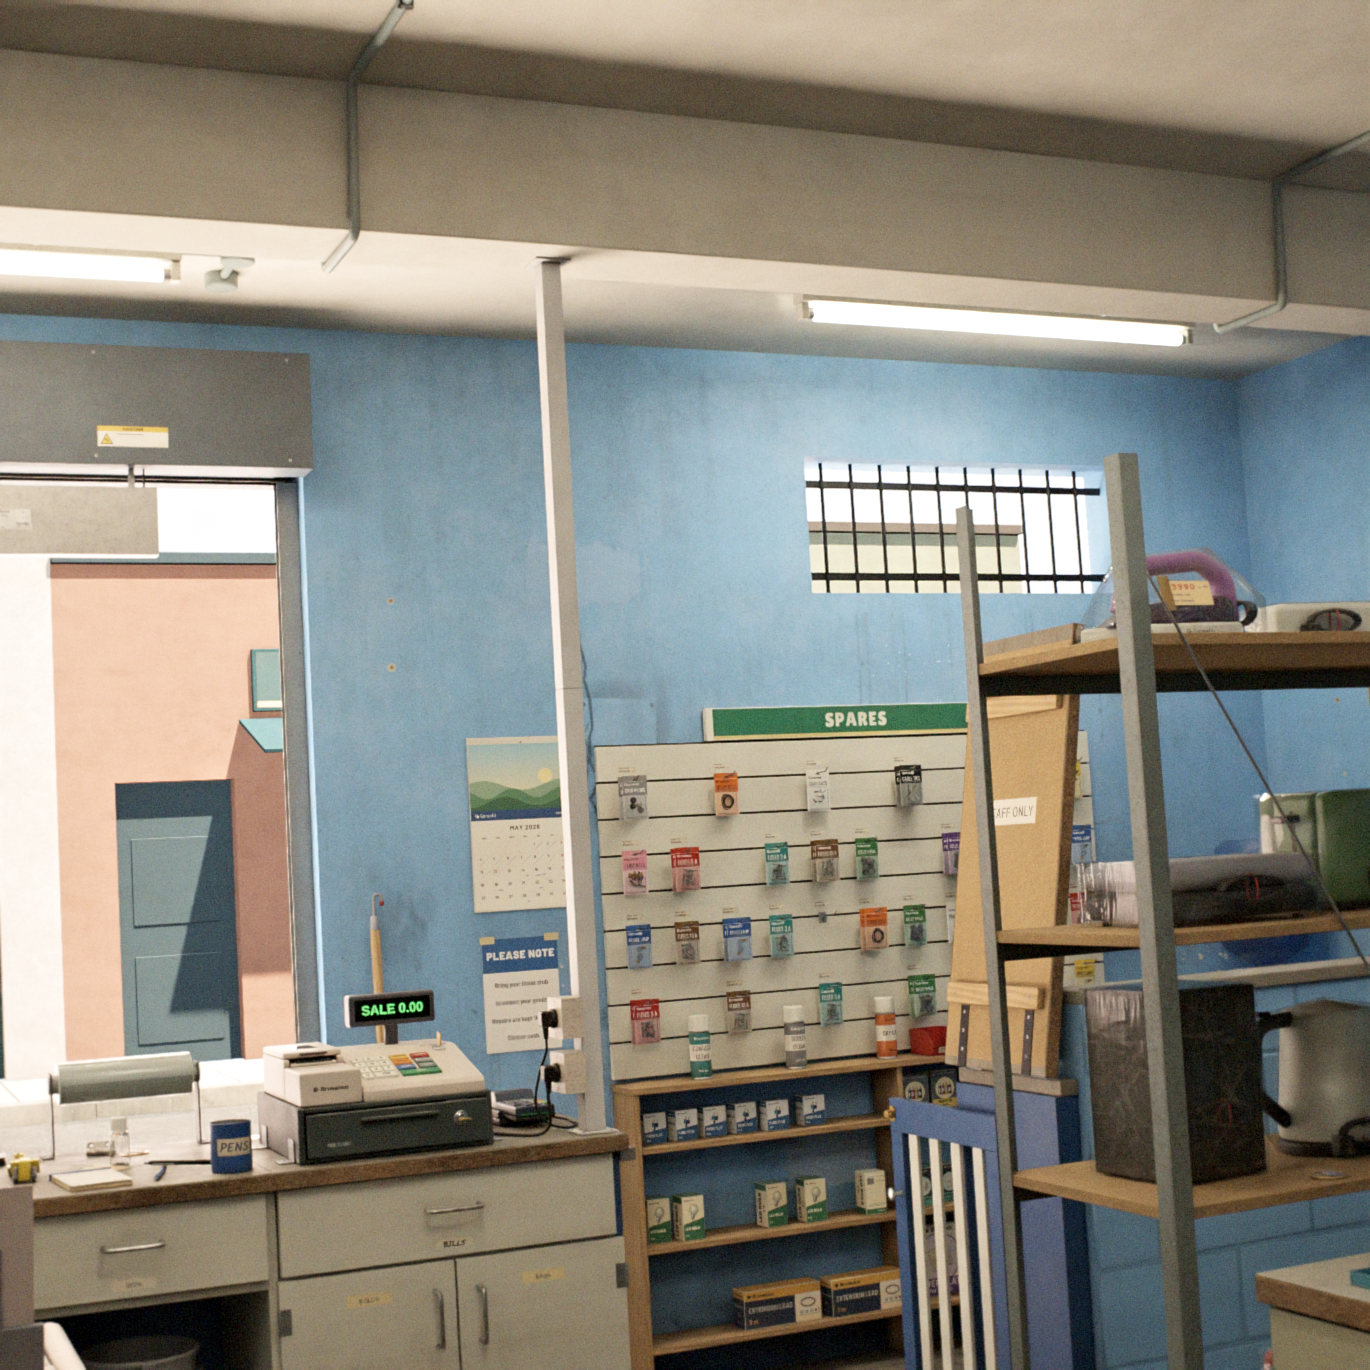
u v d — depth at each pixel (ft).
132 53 11.144
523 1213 11.694
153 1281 10.816
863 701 18.884
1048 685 9.546
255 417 16.403
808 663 18.690
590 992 12.088
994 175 13.528
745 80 12.095
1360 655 9.410
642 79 11.989
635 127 12.470
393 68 11.597
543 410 12.451
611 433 18.123
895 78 12.192
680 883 17.684
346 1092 11.465
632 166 12.433
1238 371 20.679
